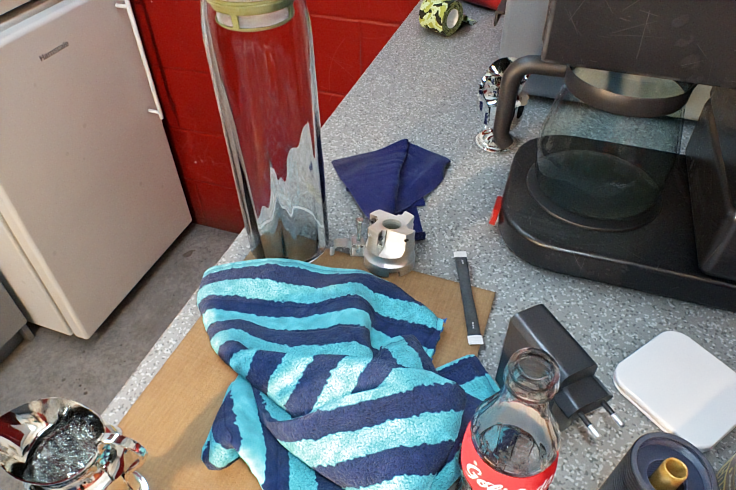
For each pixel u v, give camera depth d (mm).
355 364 378
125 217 1592
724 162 457
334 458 349
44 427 323
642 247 496
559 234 510
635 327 477
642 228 514
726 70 355
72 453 355
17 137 1200
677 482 300
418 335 460
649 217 521
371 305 478
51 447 341
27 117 1213
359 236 537
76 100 1332
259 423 385
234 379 441
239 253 553
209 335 443
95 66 1364
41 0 1272
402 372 366
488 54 873
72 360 1557
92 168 1430
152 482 381
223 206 1867
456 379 432
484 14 994
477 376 435
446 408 363
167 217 1783
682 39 352
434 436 353
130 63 1476
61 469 350
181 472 386
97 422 323
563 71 484
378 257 508
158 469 388
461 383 430
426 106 757
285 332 449
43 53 1215
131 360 1555
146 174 1639
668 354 442
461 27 952
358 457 346
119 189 1543
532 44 712
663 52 361
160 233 1766
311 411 372
